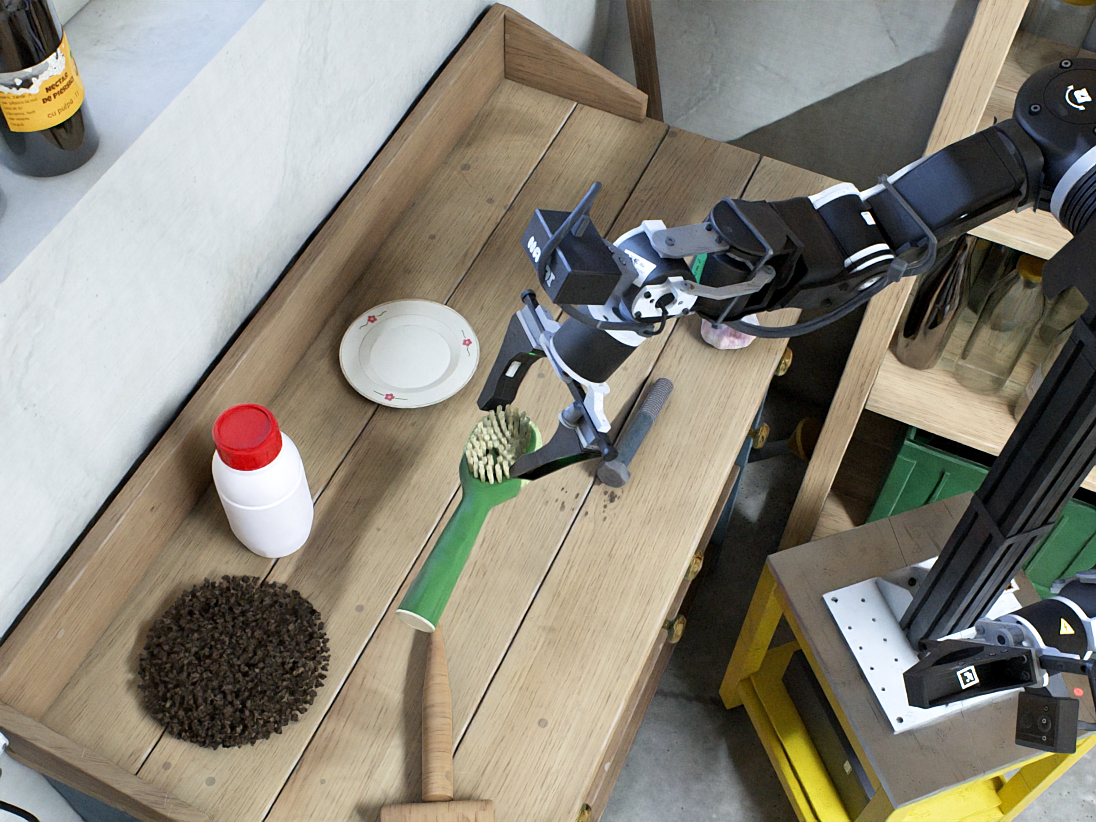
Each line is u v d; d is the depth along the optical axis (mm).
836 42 1742
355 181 1259
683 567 1131
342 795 1003
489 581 1114
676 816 1928
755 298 1016
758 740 2002
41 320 879
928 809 1798
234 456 987
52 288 878
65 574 997
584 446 960
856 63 1756
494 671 1068
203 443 1110
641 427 1186
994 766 1496
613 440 1204
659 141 1433
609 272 867
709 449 1203
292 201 1158
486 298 1292
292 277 1176
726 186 1398
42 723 1024
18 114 821
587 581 1118
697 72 1876
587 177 1395
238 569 1109
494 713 1047
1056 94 1033
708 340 1256
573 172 1398
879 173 1887
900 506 1982
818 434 1979
